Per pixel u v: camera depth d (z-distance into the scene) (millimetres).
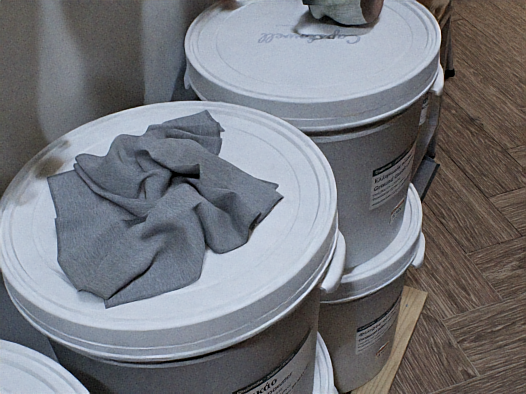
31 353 709
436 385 1584
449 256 1880
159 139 916
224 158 945
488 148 2221
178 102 1043
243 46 1174
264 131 987
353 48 1147
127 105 1172
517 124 2308
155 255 795
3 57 901
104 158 897
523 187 2074
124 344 743
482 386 1575
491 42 2718
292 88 1071
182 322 728
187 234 783
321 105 1028
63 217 848
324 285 855
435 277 1827
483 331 1689
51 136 1020
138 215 846
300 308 859
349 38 1173
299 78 1087
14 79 927
